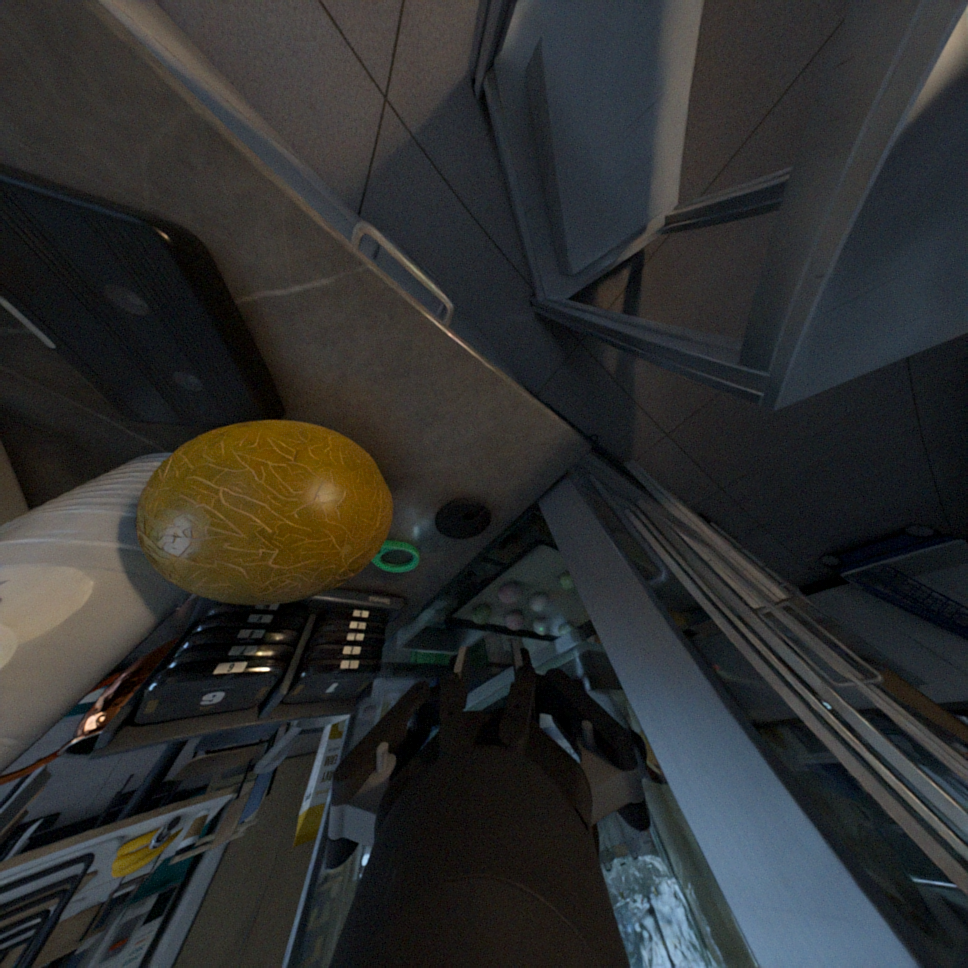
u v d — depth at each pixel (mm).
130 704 322
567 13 560
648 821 119
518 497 371
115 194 172
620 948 75
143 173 169
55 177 169
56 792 2983
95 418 236
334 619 406
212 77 479
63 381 220
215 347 190
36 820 3213
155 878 3622
